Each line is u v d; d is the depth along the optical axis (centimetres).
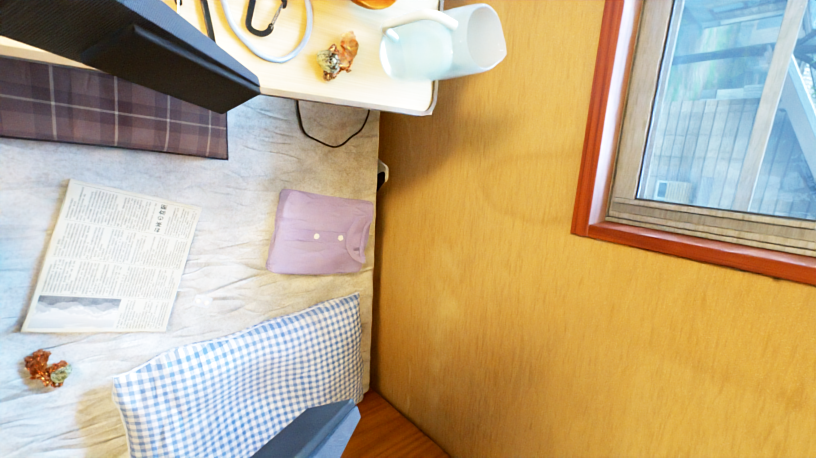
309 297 99.9
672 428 65.6
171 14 7.1
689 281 61.6
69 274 65.2
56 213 63.5
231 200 81.8
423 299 111.5
